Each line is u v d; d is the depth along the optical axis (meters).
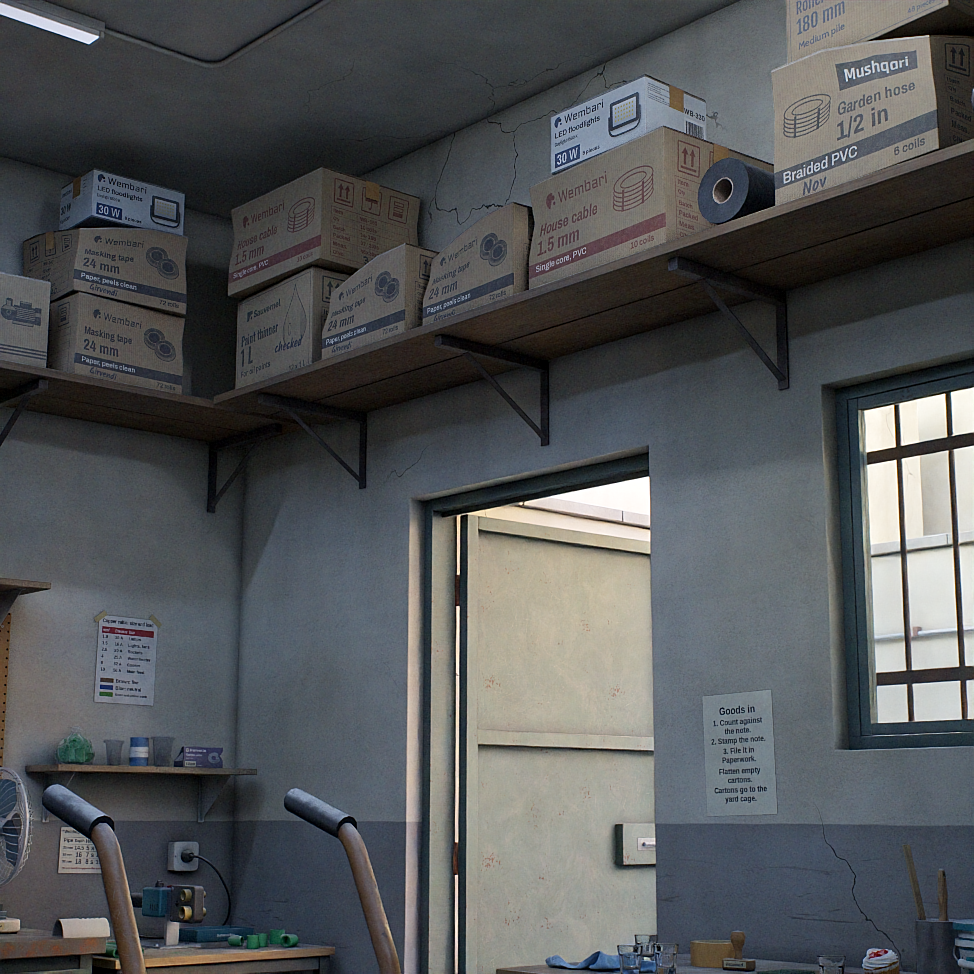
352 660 4.814
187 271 5.347
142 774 4.983
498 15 4.078
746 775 3.675
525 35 4.182
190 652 5.154
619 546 5.114
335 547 4.949
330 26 4.137
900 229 3.365
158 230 4.828
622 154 3.673
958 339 3.409
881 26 3.234
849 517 3.618
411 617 4.652
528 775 4.788
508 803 4.725
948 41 3.119
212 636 5.215
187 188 5.209
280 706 5.057
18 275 4.525
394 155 4.944
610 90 3.747
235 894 5.108
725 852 3.693
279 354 4.672
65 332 4.653
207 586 5.229
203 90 4.504
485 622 4.769
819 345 3.677
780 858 3.578
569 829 4.858
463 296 4.051
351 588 4.863
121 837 4.907
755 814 3.642
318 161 4.991
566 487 4.360
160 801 5.011
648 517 6.610
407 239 4.767
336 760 4.810
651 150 3.600
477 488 4.568
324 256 4.544
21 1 3.963
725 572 3.797
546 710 4.869
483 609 4.771
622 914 4.943
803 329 3.717
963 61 3.137
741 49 3.969
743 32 3.972
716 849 3.713
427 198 4.829
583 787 4.918
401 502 4.736
